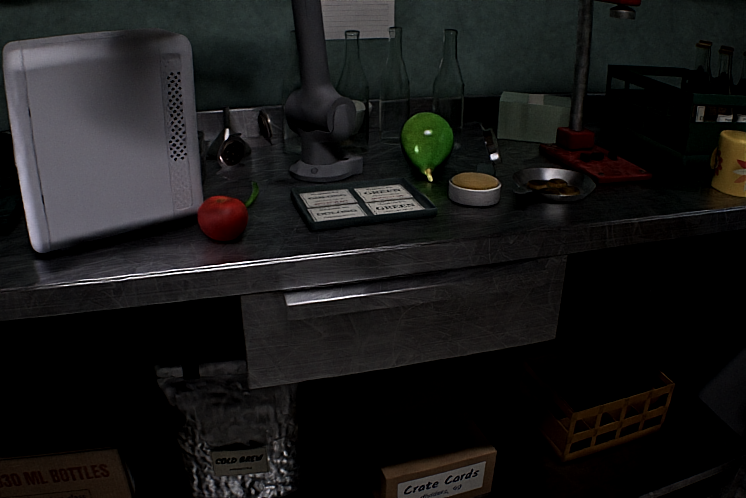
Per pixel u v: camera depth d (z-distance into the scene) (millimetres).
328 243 846
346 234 873
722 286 1597
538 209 963
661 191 1050
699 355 1707
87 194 781
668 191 1051
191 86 811
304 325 860
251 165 1149
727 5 1524
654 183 1088
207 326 1488
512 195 1017
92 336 1418
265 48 1276
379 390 1476
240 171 1116
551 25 1420
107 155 779
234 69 1276
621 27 1469
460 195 967
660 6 1473
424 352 932
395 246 843
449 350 943
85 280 746
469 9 1356
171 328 1465
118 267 777
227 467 1218
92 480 1091
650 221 948
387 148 1248
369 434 1336
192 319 1471
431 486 1263
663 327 1863
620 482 1339
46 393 1198
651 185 1077
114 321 1419
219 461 1209
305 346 874
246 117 1305
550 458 1425
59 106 723
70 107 731
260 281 811
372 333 895
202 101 1284
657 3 1468
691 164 1166
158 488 1323
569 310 1772
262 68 1291
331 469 1402
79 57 717
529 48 1429
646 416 1438
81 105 738
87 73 728
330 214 921
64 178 757
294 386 1238
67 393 1203
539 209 963
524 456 1435
